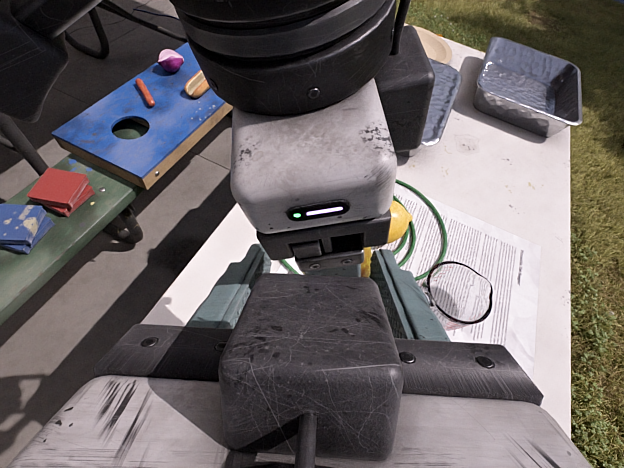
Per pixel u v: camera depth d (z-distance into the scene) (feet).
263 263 0.583
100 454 0.191
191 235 4.437
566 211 2.233
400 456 0.195
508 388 0.253
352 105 0.304
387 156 0.276
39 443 0.197
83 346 3.537
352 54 0.272
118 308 3.798
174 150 3.067
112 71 6.011
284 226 0.335
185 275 1.612
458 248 1.932
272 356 0.176
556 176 2.417
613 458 3.578
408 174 2.210
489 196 2.206
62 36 0.290
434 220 2.022
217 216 4.657
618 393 4.120
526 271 1.912
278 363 0.173
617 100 7.776
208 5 0.230
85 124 3.039
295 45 0.251
